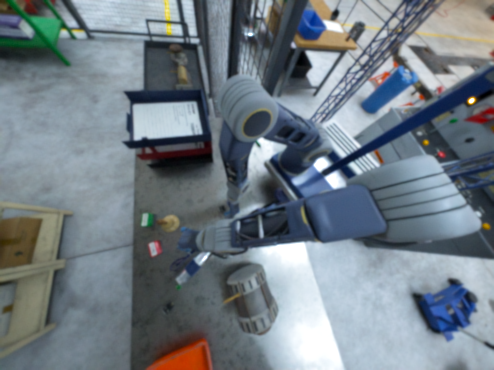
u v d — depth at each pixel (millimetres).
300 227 214
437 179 158
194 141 648
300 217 216
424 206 155
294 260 746
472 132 1164
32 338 1024
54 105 1817
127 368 1152
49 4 1899
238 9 497
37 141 1636
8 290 1080
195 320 602
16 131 1637
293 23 258
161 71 1372
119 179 1637
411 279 1780
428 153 1197
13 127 1647
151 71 1352
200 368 553
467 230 143
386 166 177
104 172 1637
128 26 2325
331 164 704
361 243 1839
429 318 1588
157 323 580
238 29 547
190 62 1478
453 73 4021
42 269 1141
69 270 1300
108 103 1951
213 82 1658
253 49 2910
